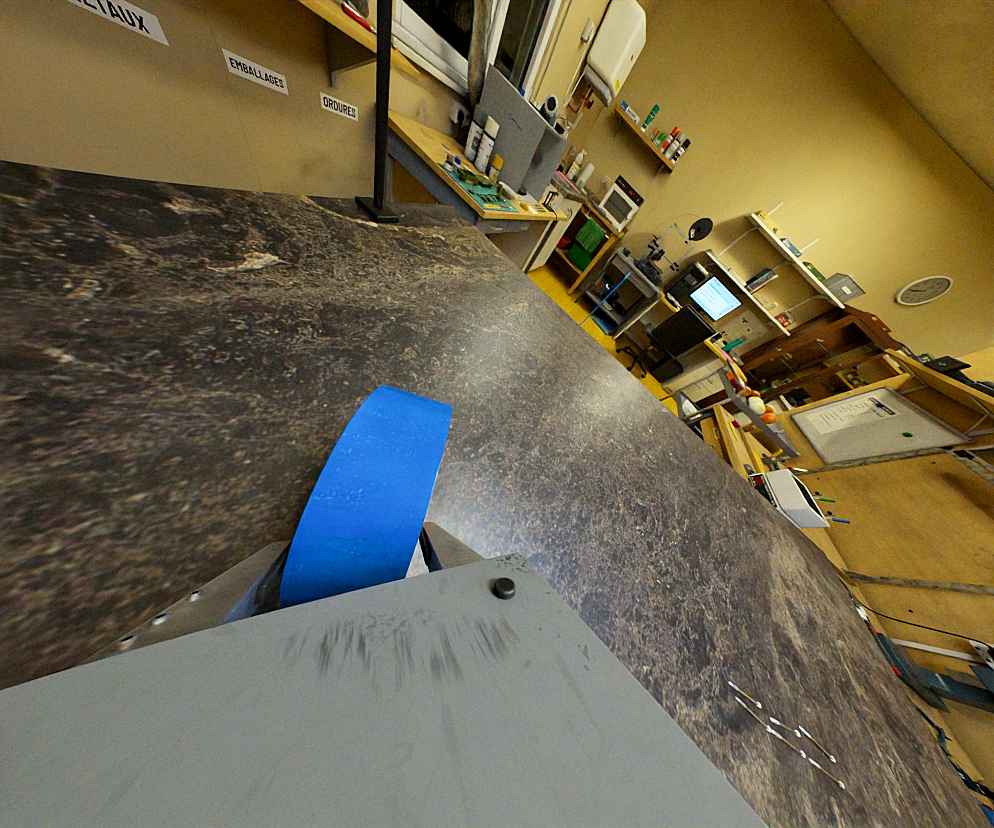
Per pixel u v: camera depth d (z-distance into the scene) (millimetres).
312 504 93
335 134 959
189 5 614
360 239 425
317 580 97
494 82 1136
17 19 522
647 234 2893
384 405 126
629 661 293
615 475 463
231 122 757
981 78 1554
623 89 2376
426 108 1154
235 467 201
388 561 103
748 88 2089
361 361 307
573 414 493
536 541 307
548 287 2972
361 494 99
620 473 474
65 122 600
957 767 662
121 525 163
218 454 200
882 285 2356
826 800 343
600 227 2572
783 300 2695
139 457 180
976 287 2173
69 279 211
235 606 67
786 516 894
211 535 178
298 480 217
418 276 457
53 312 197
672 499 525
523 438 386
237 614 69
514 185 1328
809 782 343
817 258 2427
